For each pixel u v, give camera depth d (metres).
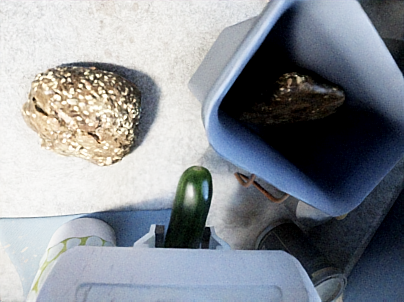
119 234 0.327
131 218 0.321
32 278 0.311
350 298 0.411
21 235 0.281
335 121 0.280
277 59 0.254
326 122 0.289
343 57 0.178
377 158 0.233
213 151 0.320
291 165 0.248
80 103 0.208
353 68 0.184
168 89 0.266
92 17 0.215
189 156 0.311
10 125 0.230
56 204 0.280
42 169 0.258
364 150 0.243
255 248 0.439
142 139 0.281
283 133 0.334
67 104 0.204
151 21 0.232
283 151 0.318
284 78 0.217
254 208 0.394
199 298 0.137
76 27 0.215
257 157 0.180
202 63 0.253
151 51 0.244
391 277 0.356
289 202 0.351
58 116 0.208
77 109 0.207
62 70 0.209
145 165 0.296
